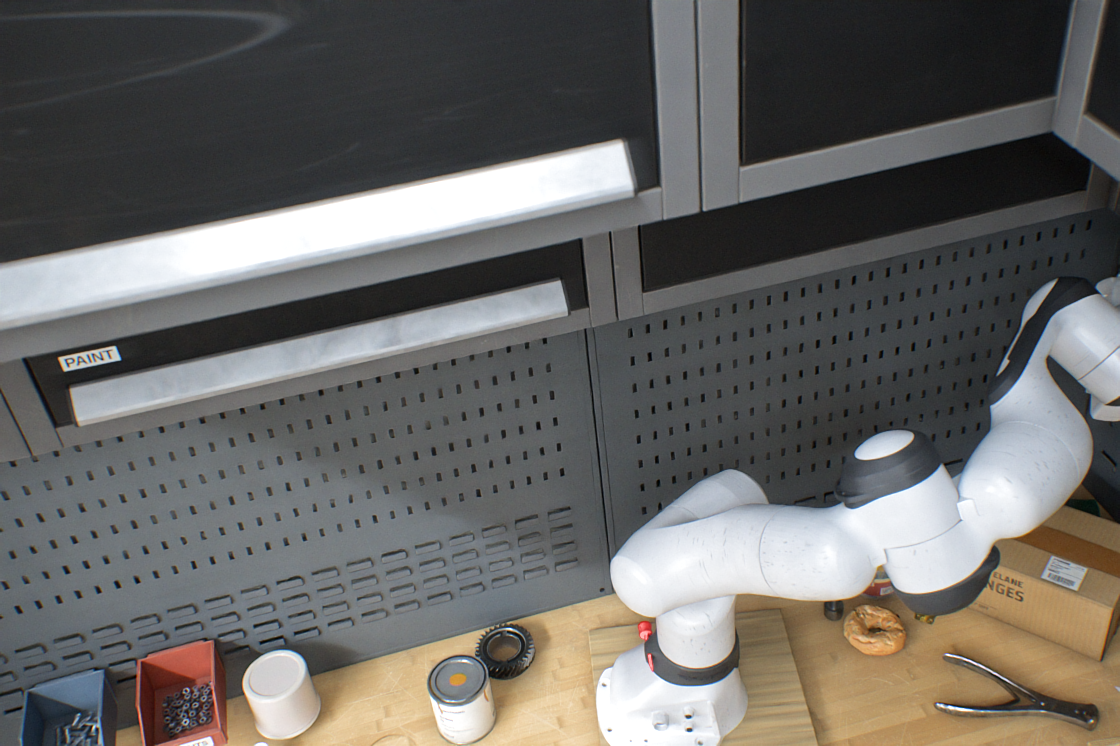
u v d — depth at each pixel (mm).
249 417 1649
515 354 1701
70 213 879
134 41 822
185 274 899
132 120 852
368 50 864
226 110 864
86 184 870
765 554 1438
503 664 1907
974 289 1851
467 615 1979
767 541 1439
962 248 1798
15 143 842
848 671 1879
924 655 1891
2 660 1776
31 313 884
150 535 1722
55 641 1893
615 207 989
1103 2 958
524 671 1934
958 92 1011
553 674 1924
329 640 1931
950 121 1026
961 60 995
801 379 1868
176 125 861
